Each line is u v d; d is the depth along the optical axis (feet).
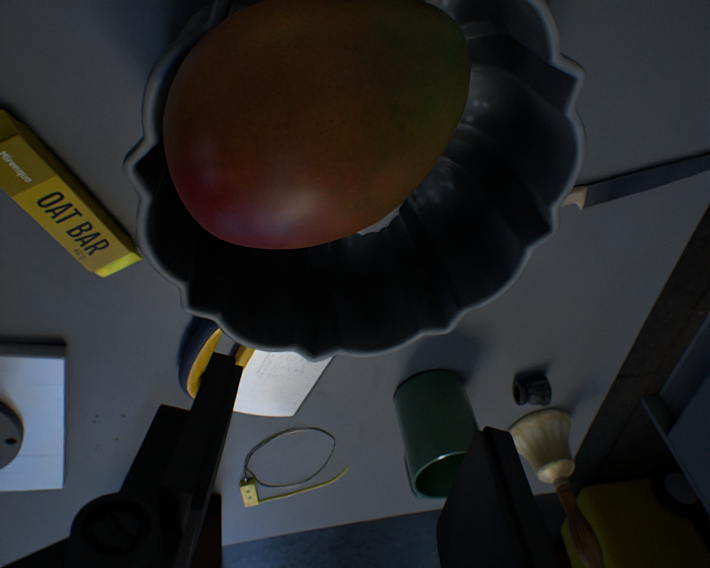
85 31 1.190
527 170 1.325
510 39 1.251
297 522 2.640
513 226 1.368
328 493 2.528
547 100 1.167
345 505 2.620
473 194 1.495
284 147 0.796
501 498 0.395
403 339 1.461
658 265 1.941
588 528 2.183
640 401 7.309
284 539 8.040
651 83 1.494
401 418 2.067
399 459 2.453
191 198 0.882
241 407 1.999
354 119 0.803
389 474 2.517
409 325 1.468
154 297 1.657
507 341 2.067
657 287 2.013
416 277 1.538
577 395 2.366
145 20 1.194
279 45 0.788
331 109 0.791
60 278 1.561
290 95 0.782
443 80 0.851
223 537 2.602
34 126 1.294
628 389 7.091
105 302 1.639
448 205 1.546
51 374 1.714
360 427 2.253
